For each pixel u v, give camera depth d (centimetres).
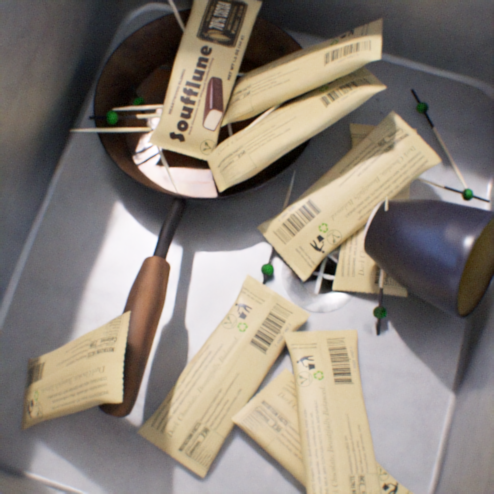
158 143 62.4
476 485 44.5
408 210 53.8
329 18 65.8
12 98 51.4
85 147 65.0
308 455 52.0
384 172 59.8
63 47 57.9
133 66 65.4
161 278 53.2
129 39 63.7
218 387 55.7
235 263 61.3
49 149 61.5
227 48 62.6
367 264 59.5
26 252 61.4
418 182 64.0
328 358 56.3
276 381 57.1
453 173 64.4
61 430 56.3
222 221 62.6
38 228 62.3
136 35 64.0
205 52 62.4
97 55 66.3
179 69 62.3
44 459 55.4
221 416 55.1
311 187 61.3
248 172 57.8
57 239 61.9
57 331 59.1
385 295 60.4
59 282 60.6
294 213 60.6
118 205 63.0
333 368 55.9
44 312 59.7
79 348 49.6
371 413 57.0
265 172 63.9
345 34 58.9
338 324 59.5
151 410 57.0
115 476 55.1
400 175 59.6
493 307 53.8
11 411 56.7
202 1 63.2
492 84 66.9
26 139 56.1
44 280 60.6
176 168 64.0
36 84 54.9
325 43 59.8
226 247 61.8
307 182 63.9
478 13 58.7
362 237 60.3
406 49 66.8
